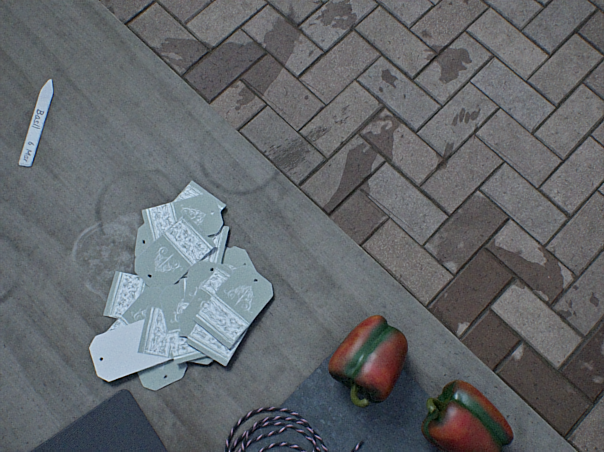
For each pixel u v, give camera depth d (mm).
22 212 788
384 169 1680
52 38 851
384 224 1644
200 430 729
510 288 1609
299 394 740
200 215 787
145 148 815
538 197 1676
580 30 1811
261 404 739
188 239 773
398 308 773
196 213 788
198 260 769
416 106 1730
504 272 1618
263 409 733
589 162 1705
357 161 1683
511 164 1698
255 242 788
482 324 1583
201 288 758
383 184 1669
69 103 828
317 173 1671
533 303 1601
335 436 730
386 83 1746
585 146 1718
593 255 1638
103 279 770
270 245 788
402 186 1669
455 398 686
